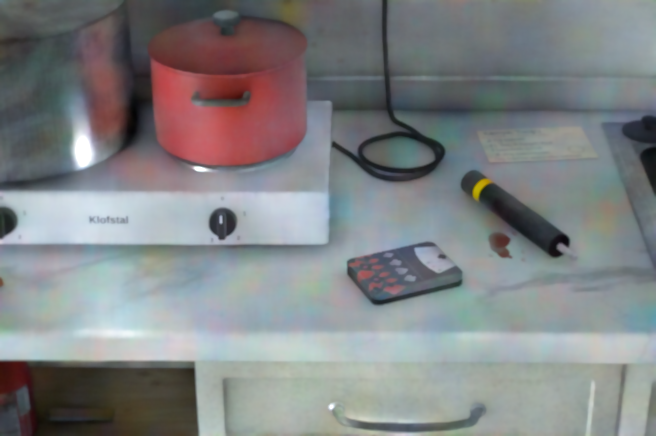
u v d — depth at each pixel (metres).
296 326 1.470
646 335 1.452
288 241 1.593
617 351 1.459
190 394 2.032
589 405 1.525
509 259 1.591
